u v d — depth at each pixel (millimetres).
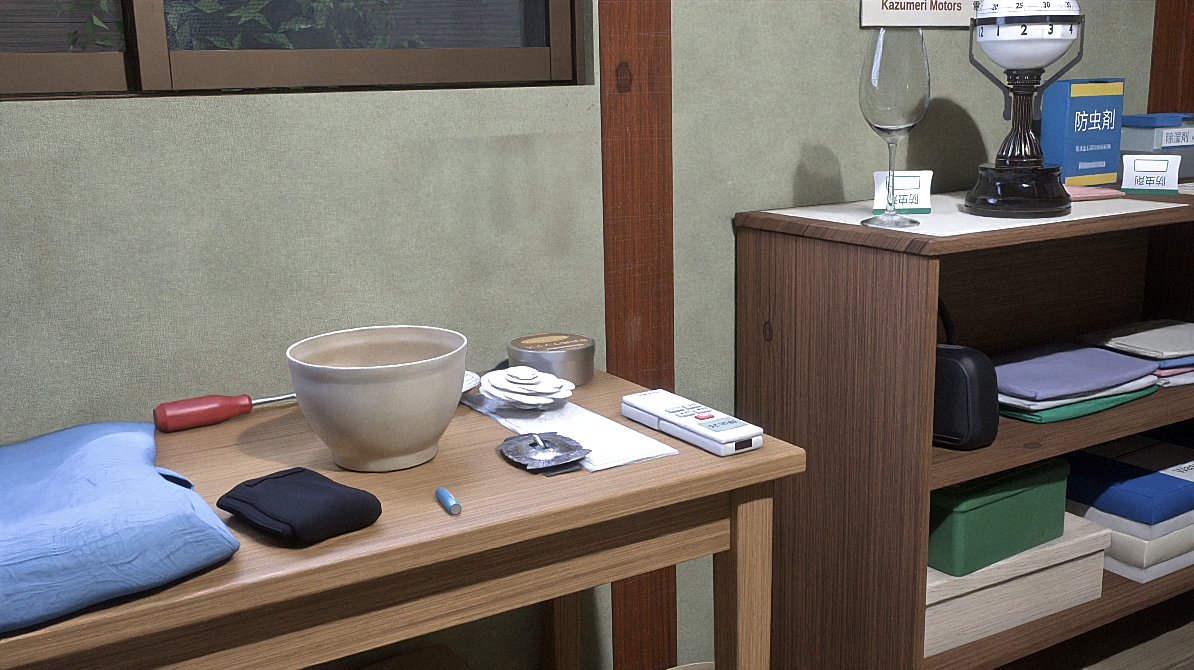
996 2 1409
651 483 1010
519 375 1212
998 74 1788
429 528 920
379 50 1311
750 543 1101
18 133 1111
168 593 813
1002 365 1683
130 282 1186
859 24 1627
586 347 1324
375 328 1146
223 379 1252
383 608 926
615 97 1442
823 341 1447
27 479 1027
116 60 1204
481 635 1478
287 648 889
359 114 1280
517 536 943
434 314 1368
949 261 1777
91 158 1148
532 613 1512
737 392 1613
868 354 1382
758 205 1590
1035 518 1554
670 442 1120
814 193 1638
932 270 1288
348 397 1003
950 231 1337
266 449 1125
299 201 1262
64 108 1128
